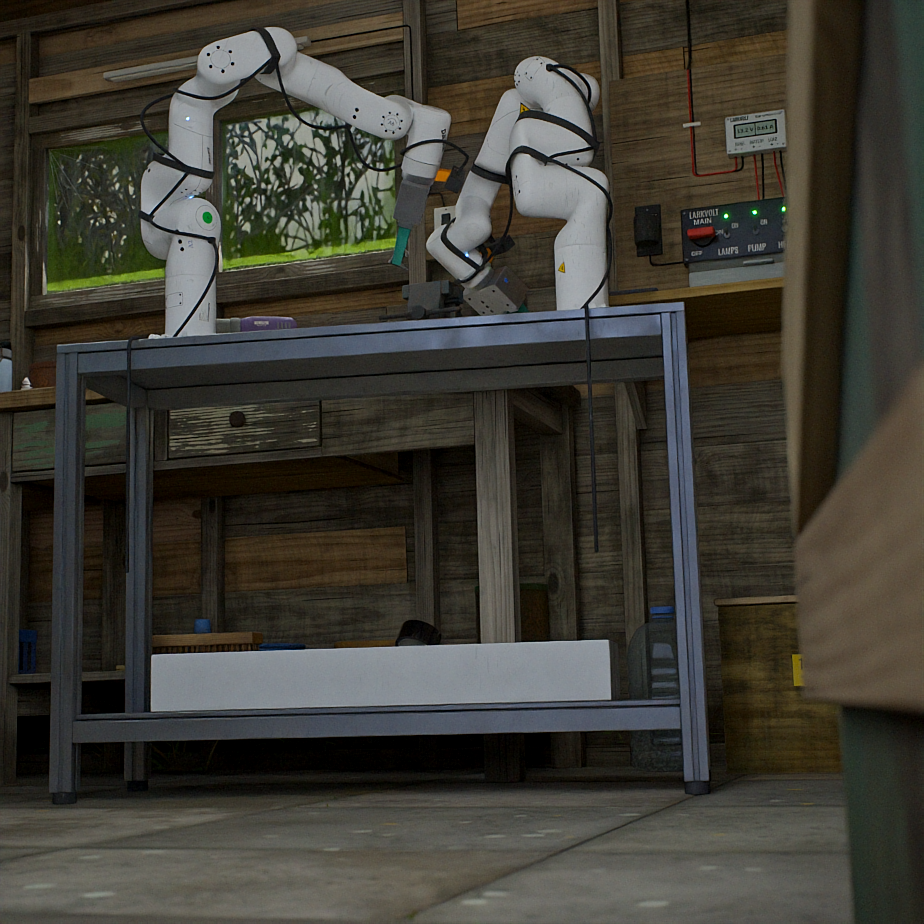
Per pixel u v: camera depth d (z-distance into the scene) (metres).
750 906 1.131
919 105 0.516
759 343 3.374
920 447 0.415
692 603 2.394
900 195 0.567
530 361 2.815
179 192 2.853
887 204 0.602
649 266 3.422
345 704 2.534
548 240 3.572
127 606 2.900
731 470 3.354
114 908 1.216
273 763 3.558
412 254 3.632
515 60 3.674
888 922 0.715
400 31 3.729
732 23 3.507
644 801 2.237
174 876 1.430
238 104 3.880
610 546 3.420
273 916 1.147
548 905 1.166
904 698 0.471
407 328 2.546
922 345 0.535
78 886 1.372
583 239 2.660
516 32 3.679
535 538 3.478
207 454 3.125
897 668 0.483
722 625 2.936
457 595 3.518
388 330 2.552
